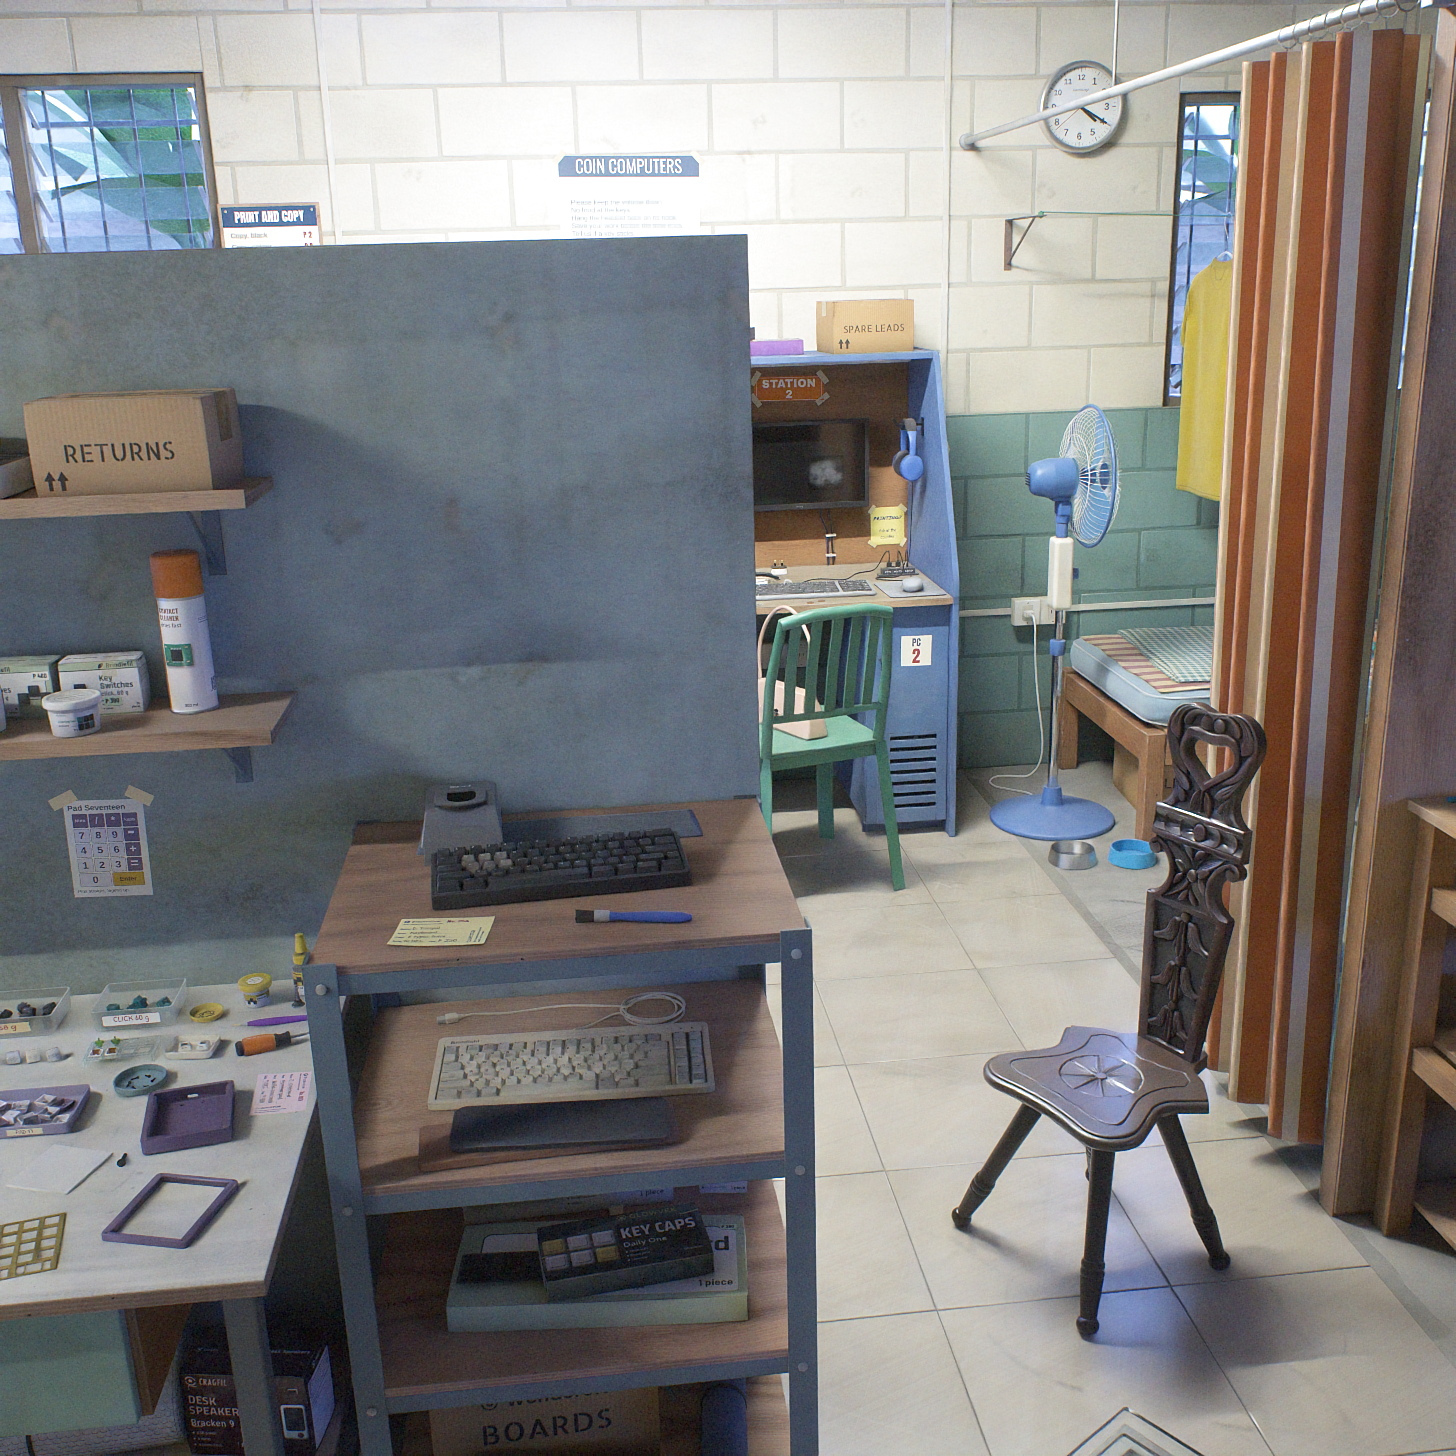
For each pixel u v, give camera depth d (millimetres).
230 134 4264
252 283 1762
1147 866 4211
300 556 1860
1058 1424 2202
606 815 1957
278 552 1855
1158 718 4281
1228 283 4327
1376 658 2399
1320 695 2465
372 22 4223
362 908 1693
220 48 4198
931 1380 2296
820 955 3736
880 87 4428
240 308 1768
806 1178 1687
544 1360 1748
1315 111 2317
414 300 1788
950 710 4382
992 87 4464
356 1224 1638
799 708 4024
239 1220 1497
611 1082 1802
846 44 4383
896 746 4420
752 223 4499
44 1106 1711
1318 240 2369
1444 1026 2534
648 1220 1885
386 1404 1711
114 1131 1662
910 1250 2603
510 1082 1806
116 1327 1416
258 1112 1688
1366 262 2272
